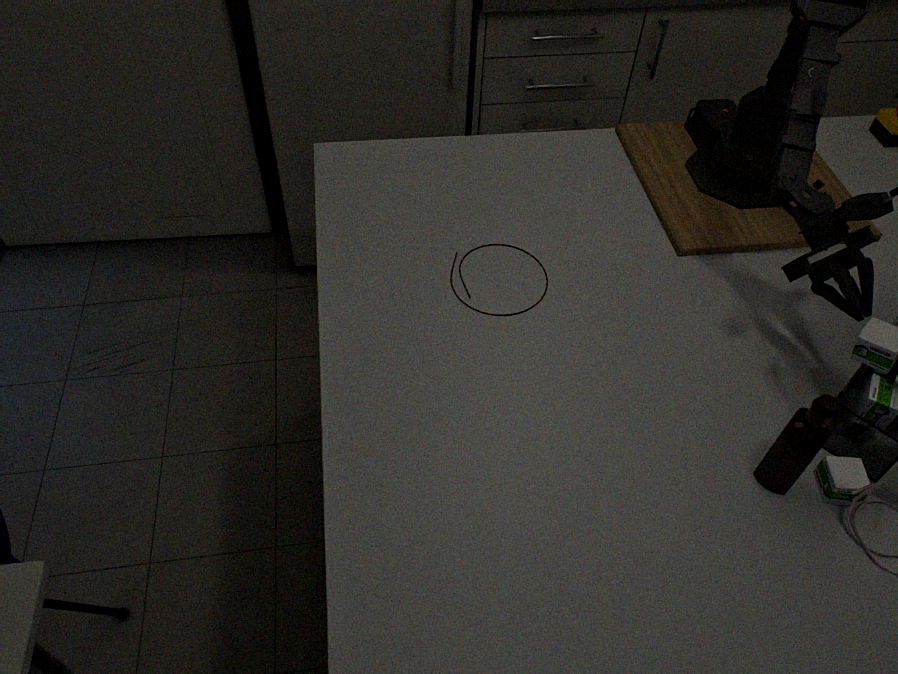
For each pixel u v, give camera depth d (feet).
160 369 7.026
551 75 6.732
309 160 6.834
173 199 7.827
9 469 6.258
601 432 3.445
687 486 3.273
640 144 4.918
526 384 3.615
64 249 8.062
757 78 7.117
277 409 6.776
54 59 6.525
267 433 6.599
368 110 6.535
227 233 8.270
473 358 3.711
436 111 6.653
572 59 6.641
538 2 6.048
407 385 3.582
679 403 3.576
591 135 5.070
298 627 5.486
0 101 6.759
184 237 8.268
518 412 3.502
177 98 6.953
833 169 4.918
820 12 3.424
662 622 2.868
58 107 6.874
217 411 6.734
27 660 3.071
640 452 3.381
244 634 5.436
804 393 3.647
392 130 6.731
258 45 5.931
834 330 3.940
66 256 7.991
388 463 3.289
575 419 3.488
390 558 2.996
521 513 3.153
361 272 4.088
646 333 3.871
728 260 4.276
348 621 2.822
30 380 6.880
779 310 4.023
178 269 7.928
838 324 3.970
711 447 3.414
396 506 3.151
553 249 4.278
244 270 7.959
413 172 4.712
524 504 3.181
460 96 6.576
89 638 5.374
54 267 7.873
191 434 6.561
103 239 8.117
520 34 6.377
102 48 6.503
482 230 4.364
